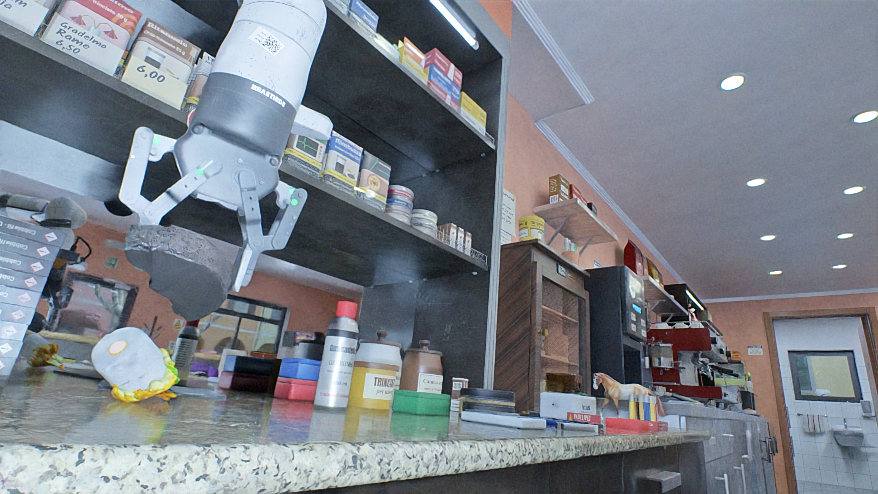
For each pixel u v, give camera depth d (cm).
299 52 35.2
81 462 18.4
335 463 28.3
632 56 182.3
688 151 243.9
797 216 305.4
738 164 251.0
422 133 129.1
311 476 26.8
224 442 24.7
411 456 33.7
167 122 62.6
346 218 92.8
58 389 45.4
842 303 456.5
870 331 438.2
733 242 362.0
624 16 163.8
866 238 328.2
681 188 284.6
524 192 208.5
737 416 228.4
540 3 162.3
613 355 164.9
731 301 527.6
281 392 82.5
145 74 59.8
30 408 28.4
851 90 185.9
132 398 41.3
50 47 51.1
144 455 20.4
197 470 21.9
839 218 301.6
